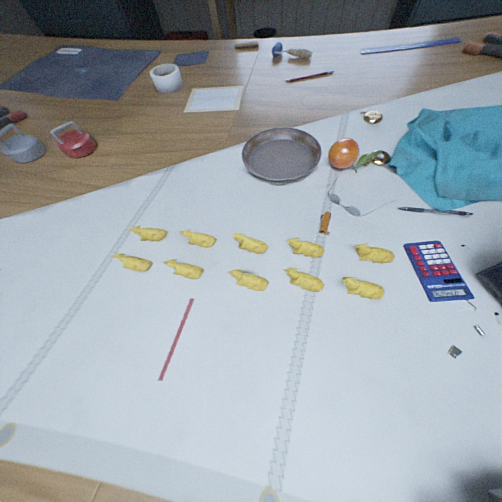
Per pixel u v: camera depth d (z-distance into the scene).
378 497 0.294
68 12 2.113
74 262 0.505
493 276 0.380
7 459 0.347
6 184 0.654
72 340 0.420
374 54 0.847
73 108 0.838
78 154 0.676
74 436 0.351
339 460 0.311
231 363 0.379
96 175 0.646
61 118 0.809
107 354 0.403
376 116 0.650
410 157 0.539
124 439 0.342
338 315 0.402
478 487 0.295
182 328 0.414
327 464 0.310
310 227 0.498
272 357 0.378
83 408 0.367
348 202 0.524
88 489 0.322
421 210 0.487
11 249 0.537
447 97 0.681
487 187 0.498
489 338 0.368
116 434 0.346
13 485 0.334
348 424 0.328
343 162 0.535
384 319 0.393
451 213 0.479
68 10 2.102
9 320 0.451
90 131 0.758
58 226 0.562
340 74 0.804
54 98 0.881
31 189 0.637
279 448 0.322
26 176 0.666
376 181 0.548
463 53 0.784
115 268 0.489
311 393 0.349
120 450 0.337
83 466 0.333
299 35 2.397
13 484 0.334
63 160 0.692
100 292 0.463
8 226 0.574
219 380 0.368
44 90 0.912
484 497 0.291
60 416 0.365
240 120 0.720
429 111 0.576
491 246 0.443
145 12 2.286
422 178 0.538
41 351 0.416
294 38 0.976
